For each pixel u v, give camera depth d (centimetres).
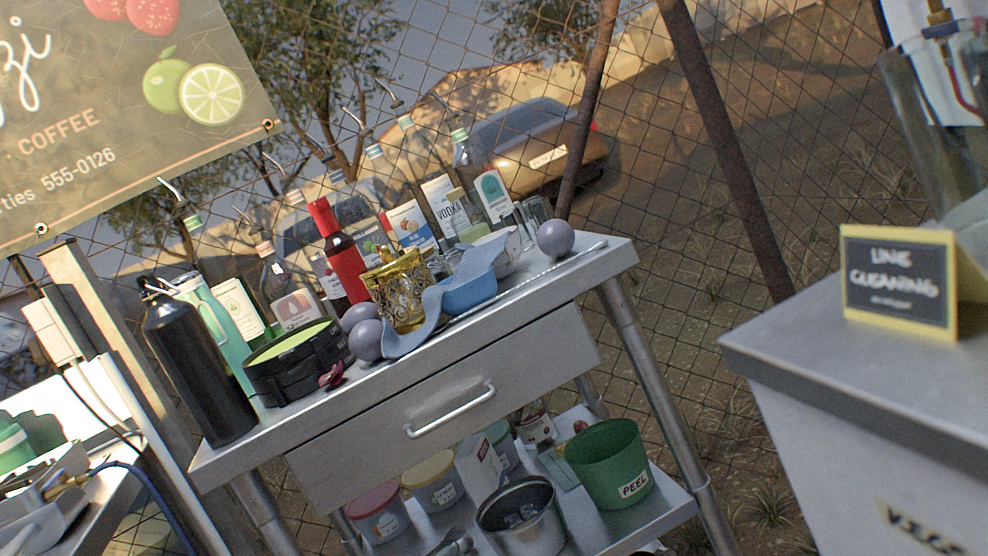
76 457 127.4
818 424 49.2
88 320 124.7
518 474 147.4
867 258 47.9
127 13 143.4
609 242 109.2
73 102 143.2
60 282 123.1
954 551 41.3
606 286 108.4
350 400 99.4
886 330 46.7
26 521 97.3
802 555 154.3
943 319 42.6
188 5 146.2
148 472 126.3
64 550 94.7
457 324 104.1
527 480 126.5
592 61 171.4
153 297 96.5
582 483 122.7
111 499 109.0
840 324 50.1
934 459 37.9
